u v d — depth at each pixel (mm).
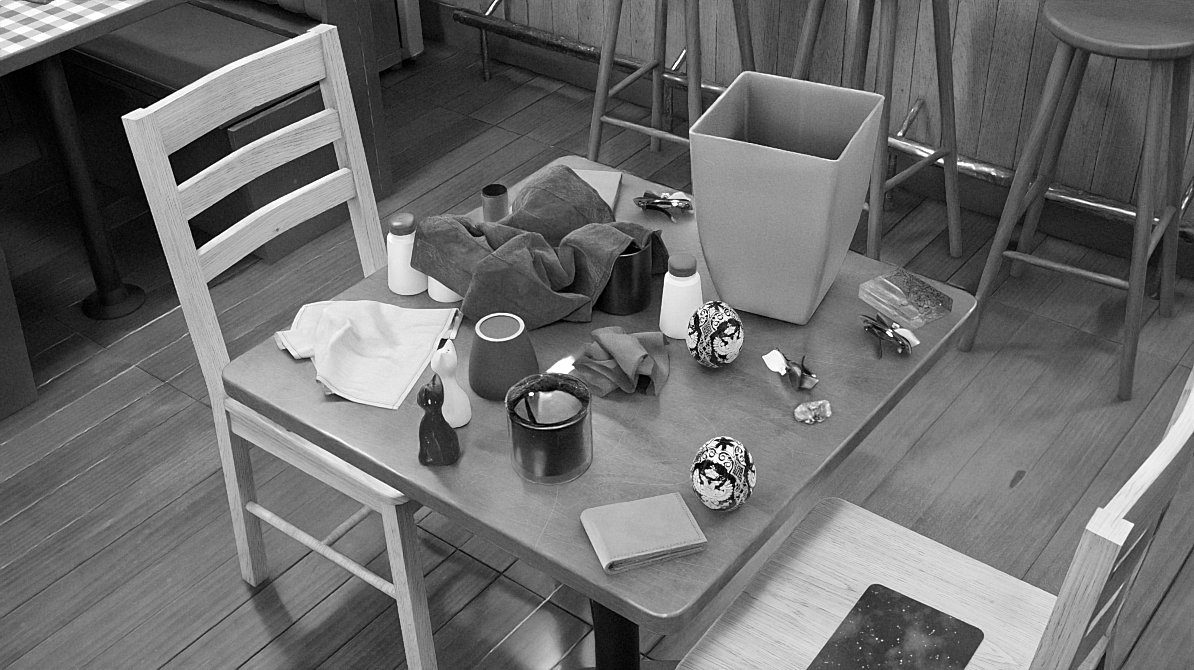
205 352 2225
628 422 1726
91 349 3188
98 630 2481
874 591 1876
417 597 2206
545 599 2508
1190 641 2377
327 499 2744
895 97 3549
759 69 3777
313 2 3374
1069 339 3094
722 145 1735
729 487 1542
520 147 3920
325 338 1864
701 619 2454
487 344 1738
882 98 1810
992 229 3481
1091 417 2871
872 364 1806
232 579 2573
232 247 2223
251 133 3262
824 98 1856
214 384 2260
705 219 1817
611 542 1526
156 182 2064
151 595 2547
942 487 2713
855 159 1760
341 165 2386
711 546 1544
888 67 2932
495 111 4109
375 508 2149
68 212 3705
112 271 3271
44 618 2509
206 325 2204
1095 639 1520
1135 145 3204
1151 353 3042
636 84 4076
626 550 1516
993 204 3510
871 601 1861
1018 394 2941
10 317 2911
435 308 1945
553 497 1619
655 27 3588
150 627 2483
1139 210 2729
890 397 1754
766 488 1619
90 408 3008
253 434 2279
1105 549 1264
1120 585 1453
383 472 1680
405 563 2150
